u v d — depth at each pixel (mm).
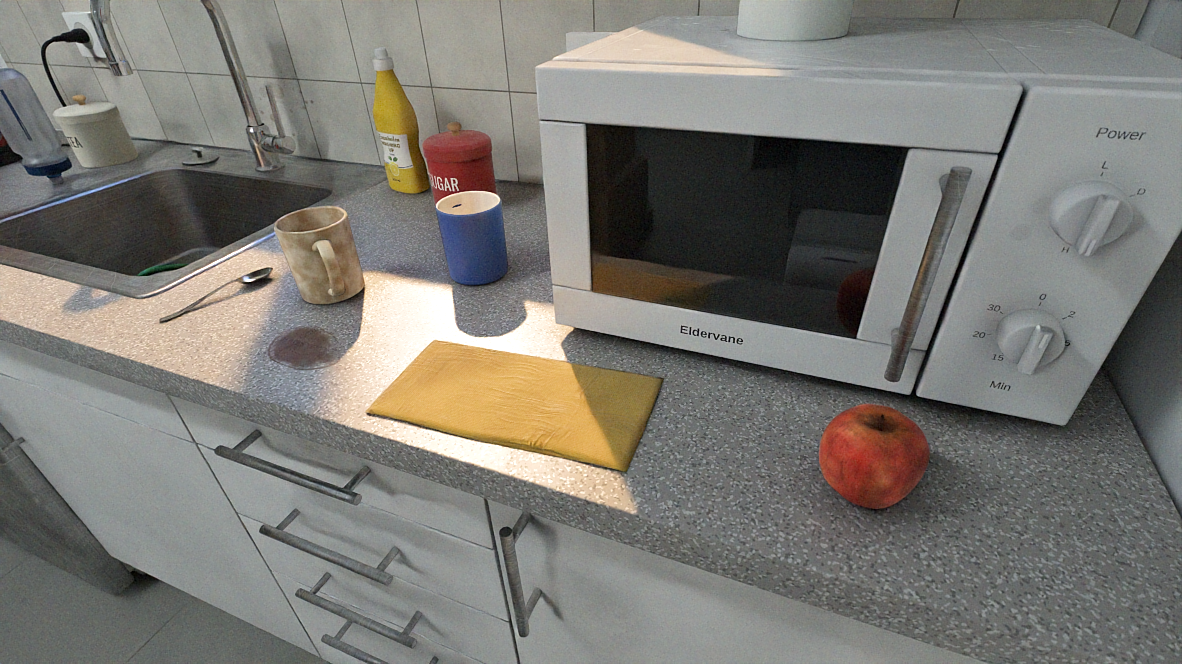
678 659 591
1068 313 419
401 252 806
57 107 1412
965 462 458
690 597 524
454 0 891
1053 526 407
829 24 522
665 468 462
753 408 518
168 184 1167
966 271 431
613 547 528
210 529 930
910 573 380
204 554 1015
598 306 581
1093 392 521
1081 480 440
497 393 543
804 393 532
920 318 421
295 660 1233
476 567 651
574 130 489
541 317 655
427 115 1021
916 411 508
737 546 402
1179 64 390
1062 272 407
